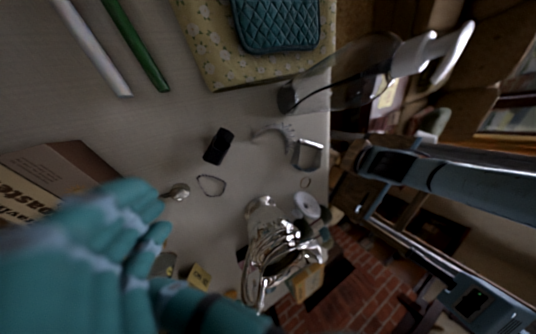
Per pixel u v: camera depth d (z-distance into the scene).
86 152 0.186
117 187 0.055
